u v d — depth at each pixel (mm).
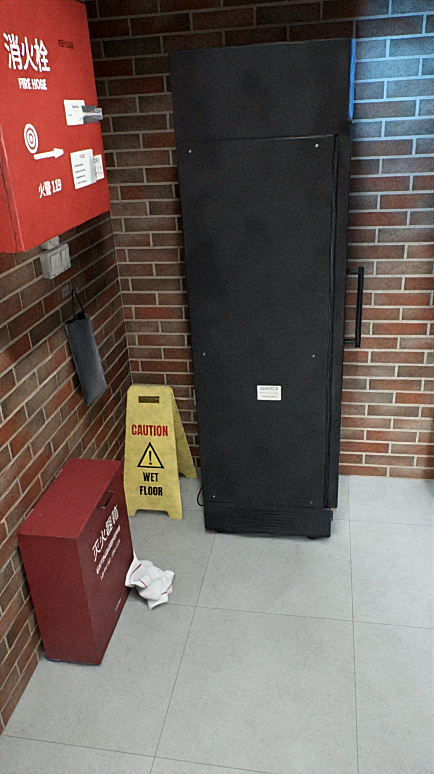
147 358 2986
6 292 1844
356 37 2250
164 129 2510
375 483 3010
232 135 1959
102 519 2077
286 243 2078
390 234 2532
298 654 2105
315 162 1950
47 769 1782
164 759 1790
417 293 2619
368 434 2954
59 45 1716
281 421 2382
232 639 2179
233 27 2309
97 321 2578
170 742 1837
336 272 2091
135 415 2778
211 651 2136
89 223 2465
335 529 2705
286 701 1942
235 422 2421
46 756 1818
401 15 2200
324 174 1961
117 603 2252
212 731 1863
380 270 2604
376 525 2715
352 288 2659
